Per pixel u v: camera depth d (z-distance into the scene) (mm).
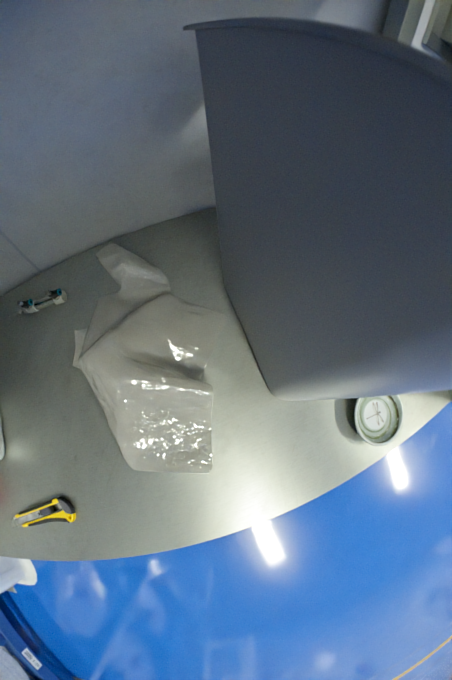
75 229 365
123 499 279
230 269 279
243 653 299
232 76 71
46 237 345
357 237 65
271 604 371
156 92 197
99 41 93
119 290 376
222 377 334
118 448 301
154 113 228
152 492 284
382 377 83
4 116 119
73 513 259
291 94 52
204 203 438
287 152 76
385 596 342
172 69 168
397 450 493
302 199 84
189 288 376
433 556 367
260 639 322
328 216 74
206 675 252
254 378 333
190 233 412
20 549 228
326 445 304
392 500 451
